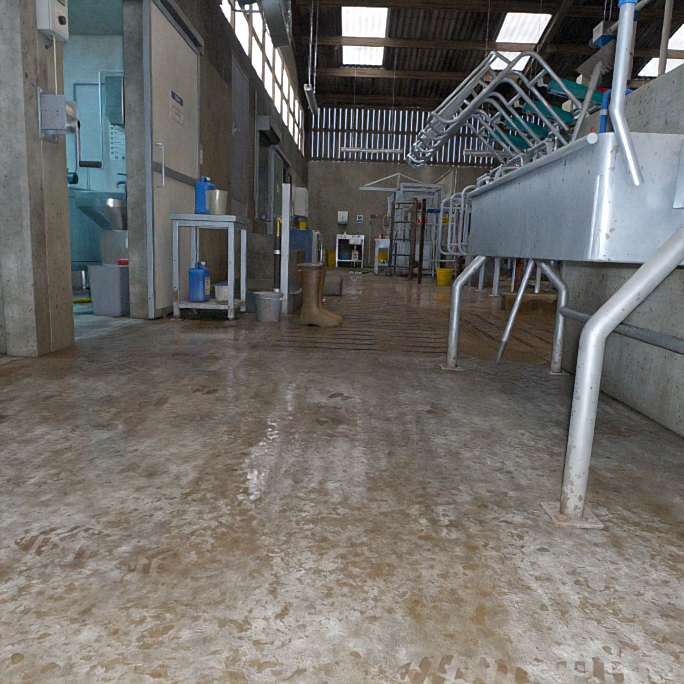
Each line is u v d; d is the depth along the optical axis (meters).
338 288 6.436
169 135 4.021
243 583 0.902
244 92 6.801
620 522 1.159
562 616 0.847
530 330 4.108
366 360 2.762
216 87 5.470
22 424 1.622
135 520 1.092
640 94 2.065
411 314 4.843
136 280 3.907
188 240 4.600
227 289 4.180
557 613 0.854
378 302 5.829
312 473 1.356
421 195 12.450
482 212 2.187
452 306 2.586
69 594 0.853
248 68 6.958
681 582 0.946
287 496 1.225
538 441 1.652
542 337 3.777
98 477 1.282
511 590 0.910
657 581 0.948
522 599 0.887
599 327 1.082
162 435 1.579
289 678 0.705
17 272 2.469
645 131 2.020
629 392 2.068
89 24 5.536
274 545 1.022
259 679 0.701
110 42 5.826
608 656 0.763
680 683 0.716
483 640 0.789
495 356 3.004
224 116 5.849
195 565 0.947
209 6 5.077
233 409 1.856
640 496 1.290
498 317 4.897
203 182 4.005
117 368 2.381
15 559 0.940
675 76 1.834
